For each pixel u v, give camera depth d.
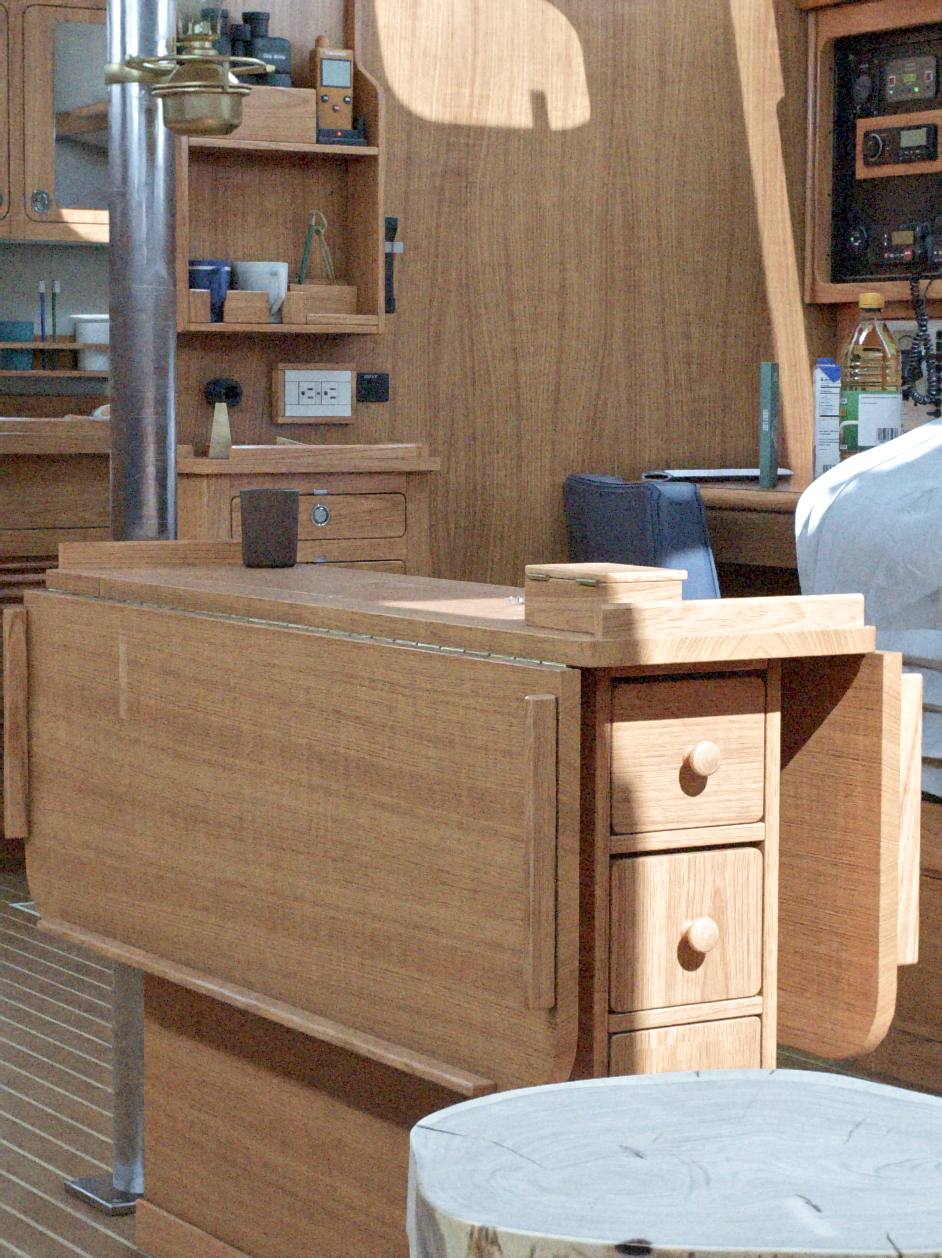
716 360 5.023
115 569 3.301
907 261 4.955
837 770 2.617
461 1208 1.588
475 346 4.778
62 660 3.215
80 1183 3.498
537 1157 1.694
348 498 4.477
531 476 4.850
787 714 2.674
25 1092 3.999
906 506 3.917
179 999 3.181
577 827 2.407
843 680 2.605
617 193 4.897
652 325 4.951
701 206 4.985
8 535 5.721
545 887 2.397
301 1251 2.967
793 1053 4.255
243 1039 3.058
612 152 4.887
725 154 5.003
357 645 2.666
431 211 4.719
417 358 4.725
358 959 2.686
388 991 2.642
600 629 2.410
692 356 4.997
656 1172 1.663
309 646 2.742
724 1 4.980
